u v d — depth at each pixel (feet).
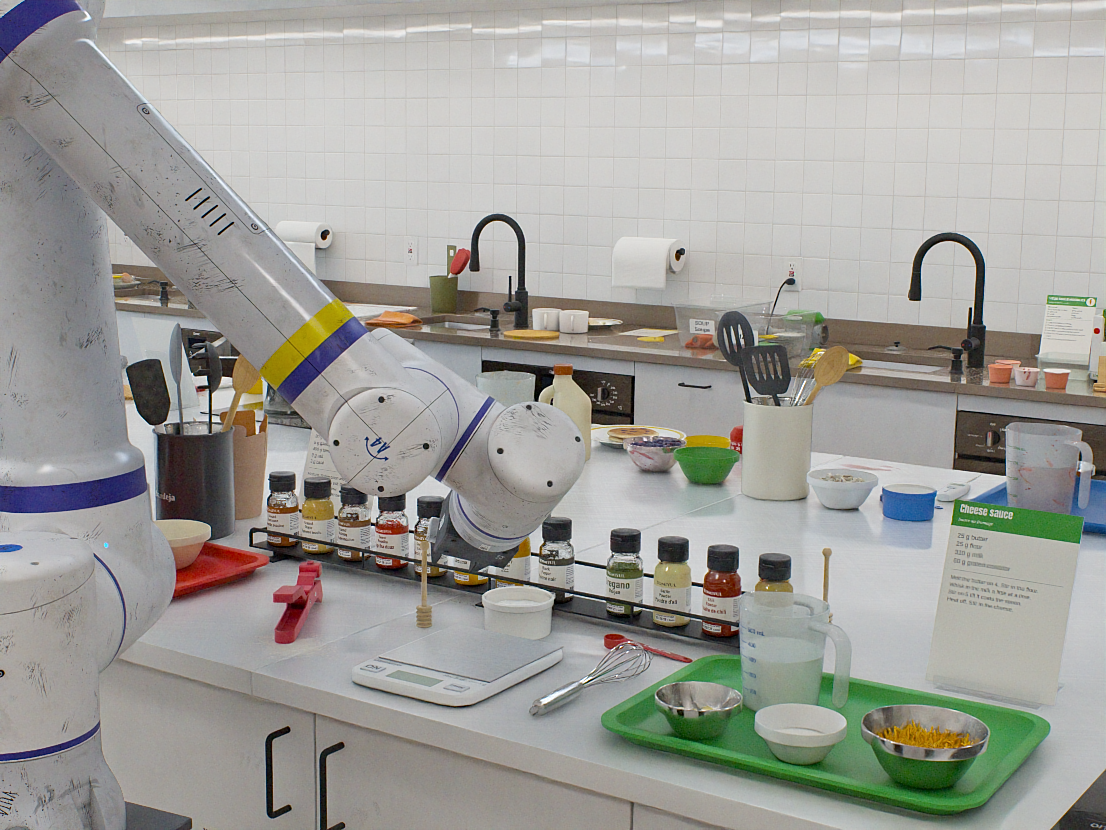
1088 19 15.814
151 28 23.236
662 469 9.834
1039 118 16.209
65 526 5.199
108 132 4.598
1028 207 16.389
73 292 5.168
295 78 21.792
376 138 21.126
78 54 4.628
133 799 6.687
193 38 22.784
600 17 18.958
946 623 6.014
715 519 8.632
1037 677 5.798
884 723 5.178
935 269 17.032
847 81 17.317
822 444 15.698
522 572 6.931
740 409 16.162
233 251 4.632
